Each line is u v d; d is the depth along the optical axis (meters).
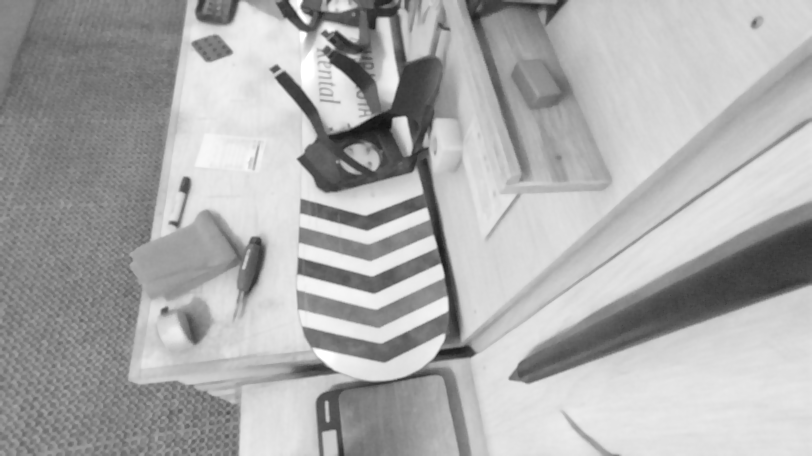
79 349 1.513
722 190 0.275
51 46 2.161
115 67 2.156
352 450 0.676
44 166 1.838
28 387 1.436
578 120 0.407
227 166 0.962
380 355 0.707
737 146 0.292
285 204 0.940
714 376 0.289
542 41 0.460
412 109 0.912
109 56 2.190
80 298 1.598
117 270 1.667
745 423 0.270
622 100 0.358
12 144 1.862
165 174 0.928
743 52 0.256
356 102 1.019
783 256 0.201
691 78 0.291
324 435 0.687
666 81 0.312
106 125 1.981
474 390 0.792
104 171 1.871
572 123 0.404
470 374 0.806
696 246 0.297
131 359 0.741
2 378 1.441
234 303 0.817
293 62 1.157
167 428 1.442
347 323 0.752
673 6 0.303
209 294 0.817
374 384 0.738
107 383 1.477
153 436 1.427
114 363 1.512
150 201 1.838
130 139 1.972
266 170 0.975
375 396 0.721
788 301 0.240
